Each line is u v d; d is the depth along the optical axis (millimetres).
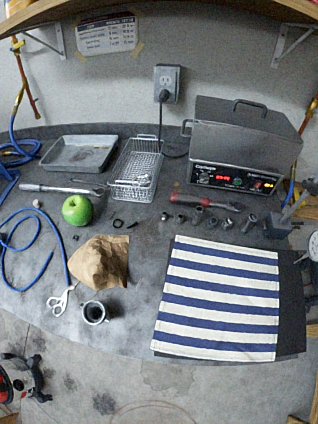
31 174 542
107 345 291
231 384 834
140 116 582
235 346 256
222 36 333
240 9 255
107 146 624
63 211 383
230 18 284
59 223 439
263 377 844
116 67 434
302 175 692
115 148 622
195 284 321
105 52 388
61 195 492
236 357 245
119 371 864
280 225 404
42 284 345
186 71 437
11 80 413
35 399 600
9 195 484
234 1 191
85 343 288
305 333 262
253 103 357
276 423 592
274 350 248
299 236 1128
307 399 669
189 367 909
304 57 318
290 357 277
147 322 325
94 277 306
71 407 644
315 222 965
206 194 517
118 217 460
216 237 441
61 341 922
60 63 402
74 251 399
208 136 375
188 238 374
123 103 541
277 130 354
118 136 648
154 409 726
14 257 370
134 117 587
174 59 408
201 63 410
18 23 133
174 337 266
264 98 465
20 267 359
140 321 325
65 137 612
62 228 431
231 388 816
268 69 385
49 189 479
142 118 588
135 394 782
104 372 848
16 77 408
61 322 304
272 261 350
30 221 435
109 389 782
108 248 386
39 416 510
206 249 361
